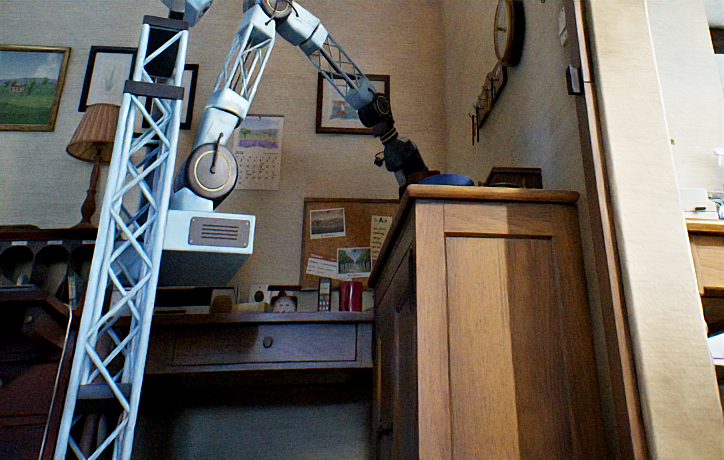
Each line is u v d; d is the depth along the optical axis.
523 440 1.578
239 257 1.852
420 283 1.664
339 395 2.995
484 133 2.792
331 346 2.559
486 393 1.602
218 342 2.516
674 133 3.697
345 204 3.287
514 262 1.723
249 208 3.237
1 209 3.104
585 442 1.587
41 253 2.912
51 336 2.327
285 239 3.205
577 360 1.650
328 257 3.184
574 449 1.581
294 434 2.920
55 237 2.857
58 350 2.472
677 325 1.533
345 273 3.165
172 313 2.655
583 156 1.732
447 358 1.610
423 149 3.463
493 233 1.736
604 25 1.804
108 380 1.595
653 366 1.493
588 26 1.818
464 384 1.603
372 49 3.637
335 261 3.181
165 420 2.881
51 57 3.386
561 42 1.975
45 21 3.456
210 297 2.829
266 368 2.504
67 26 3.461
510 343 1.650
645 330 1.518
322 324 2.582
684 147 3.673
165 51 2.056
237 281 2.924
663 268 1.576
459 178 1.793
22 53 3.376
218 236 1.817
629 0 1.845
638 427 1.463
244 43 2.128
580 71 1.773
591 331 1.679
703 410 1.475
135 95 1.842
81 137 3.020
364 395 3.008
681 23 3.975
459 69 3.298
